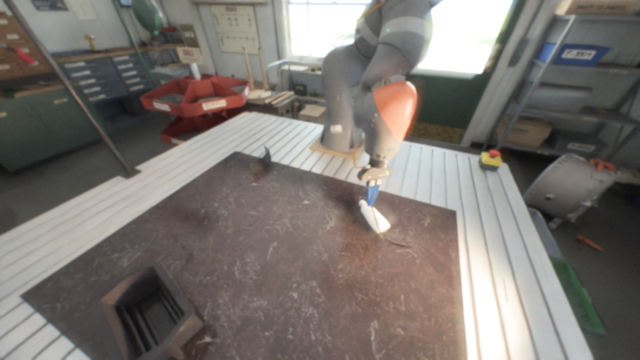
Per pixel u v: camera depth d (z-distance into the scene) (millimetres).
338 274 577
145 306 503
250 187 855
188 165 972
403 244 649
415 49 510
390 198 817
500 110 2507
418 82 2662
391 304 519
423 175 937
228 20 3079
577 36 1960
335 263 602
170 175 911
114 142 2853
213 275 570
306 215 742
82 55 2665
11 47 2006
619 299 1356
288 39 2967
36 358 430
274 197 812
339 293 538
